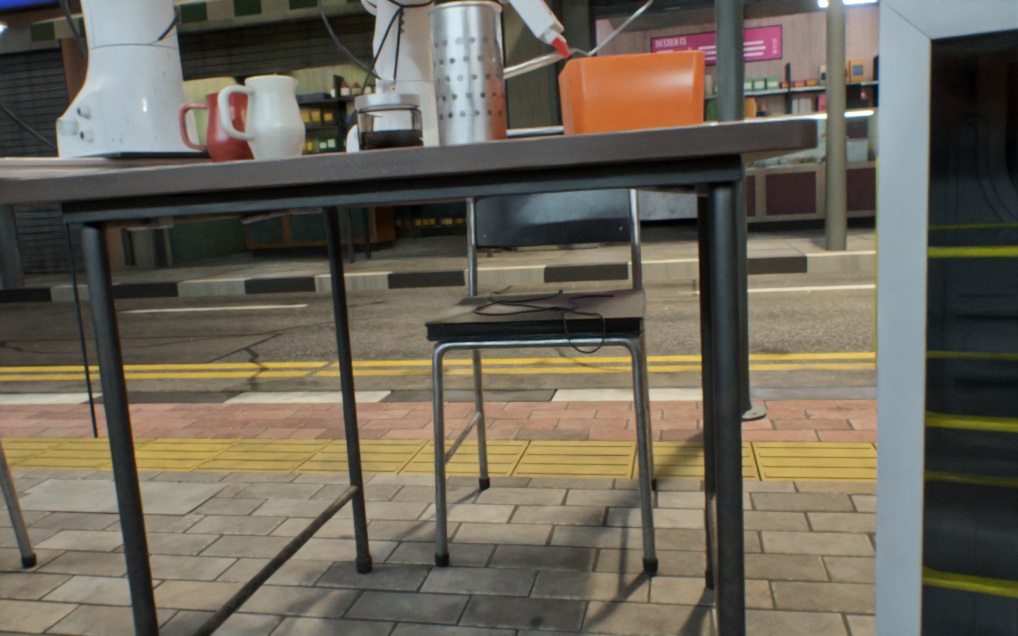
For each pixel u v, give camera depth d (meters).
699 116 0.778
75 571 1.687
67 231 1.236
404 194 0.781
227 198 0.822
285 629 1.404
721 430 0.765
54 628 1.458
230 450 2.447
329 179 0.758
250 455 2.397
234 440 2.549
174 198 0.835
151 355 4.127
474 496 1.959
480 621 1.387
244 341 4.369
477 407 1.949
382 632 1.373
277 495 2.051
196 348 4.248
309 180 0.763
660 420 2.472
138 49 1.051
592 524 1.756
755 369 3.023
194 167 0.786
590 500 1.886
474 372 1.928
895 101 0.754
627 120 0.776
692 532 1.683
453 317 1.593
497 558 1.620
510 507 1.875
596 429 2.433
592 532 1.714
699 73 0.770
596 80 0.769
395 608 1.451
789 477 1.950
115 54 1.046
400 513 1.880
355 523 1.576
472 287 1.890
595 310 1.566
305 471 2.223
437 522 1.589
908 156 0.757
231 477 2.210
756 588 1.438
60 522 1.964
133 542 0.931
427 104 1.569
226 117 0.810
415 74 1.549
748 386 2.449
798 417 2.412
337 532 1.799
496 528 1.765
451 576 1.555
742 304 2.400
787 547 1.586
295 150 0.845
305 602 1.493
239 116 0.922
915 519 0.805
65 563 1.730
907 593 0.820
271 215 1.178
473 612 1.418
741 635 0.795
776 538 1.628
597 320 1.475
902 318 0.781
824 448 2.138
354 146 1.623
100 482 2.232
